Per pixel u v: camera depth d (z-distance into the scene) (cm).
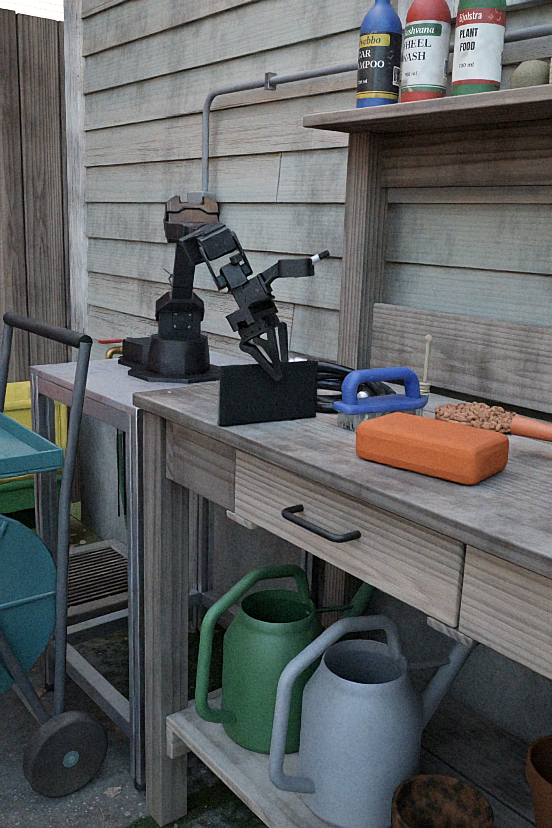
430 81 129.5
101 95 252.7
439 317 144.1
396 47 137.2
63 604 154.1
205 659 128.9
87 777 159.9
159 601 140.0
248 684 133.3
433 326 145.4
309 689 122.5
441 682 132.7
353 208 153.3
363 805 117.1
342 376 142.2
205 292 218.2
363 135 148.9
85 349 146.2
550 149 122.6
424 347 147.8
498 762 135.9
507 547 76.3
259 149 190.6
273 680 131.9
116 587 238.7
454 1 138.9
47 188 277.7
